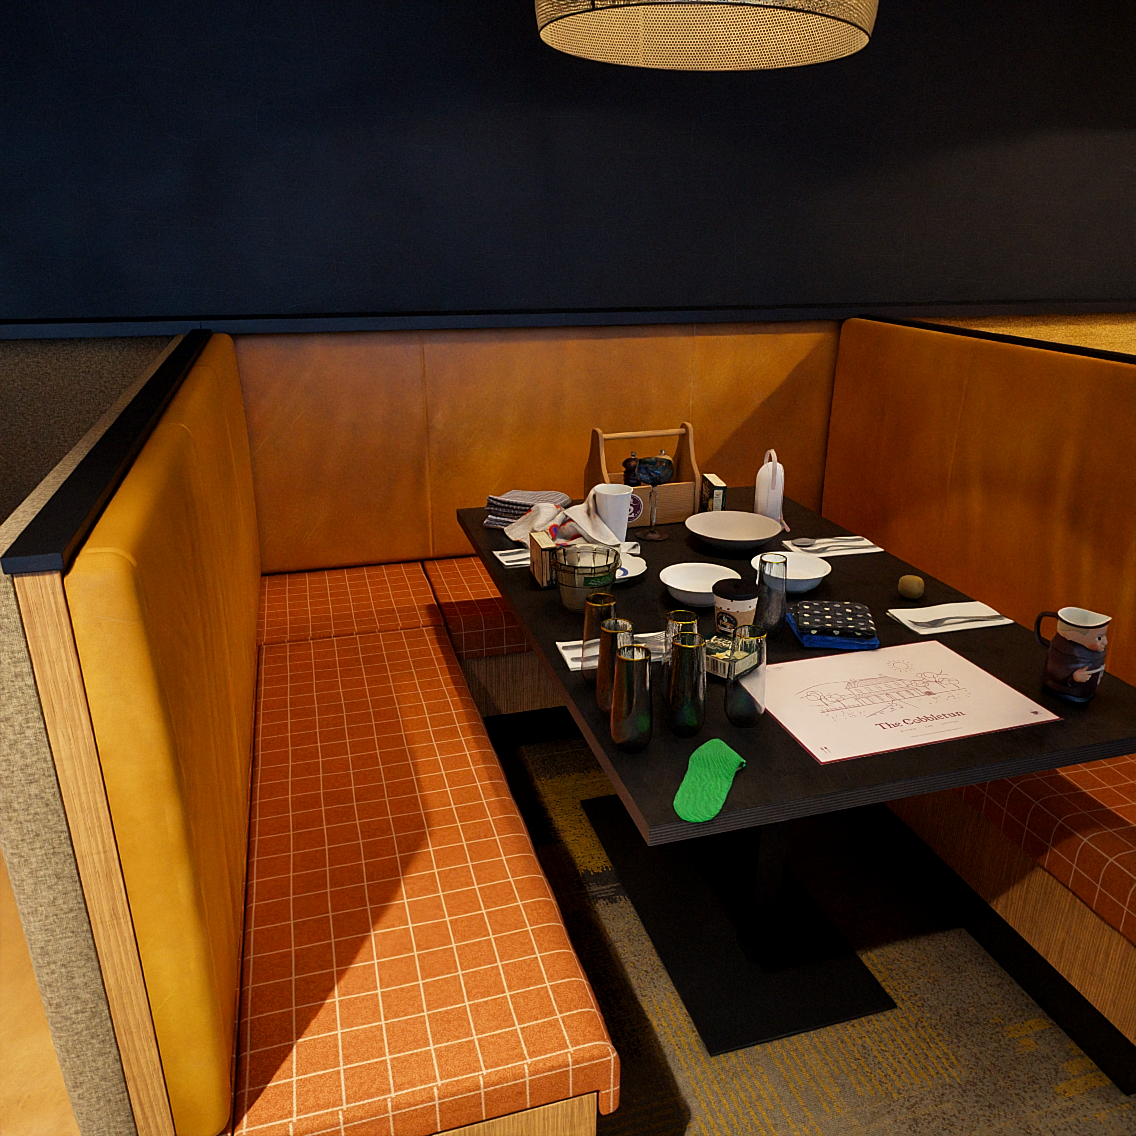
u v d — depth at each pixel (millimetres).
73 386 2416
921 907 2066
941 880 2065
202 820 1024
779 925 1999
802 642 1618
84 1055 965
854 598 1833
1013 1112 1590
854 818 2375
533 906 1433
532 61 2573
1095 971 1645
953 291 3212
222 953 1099
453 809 1670
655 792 1202
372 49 2450
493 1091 1148
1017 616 2358
